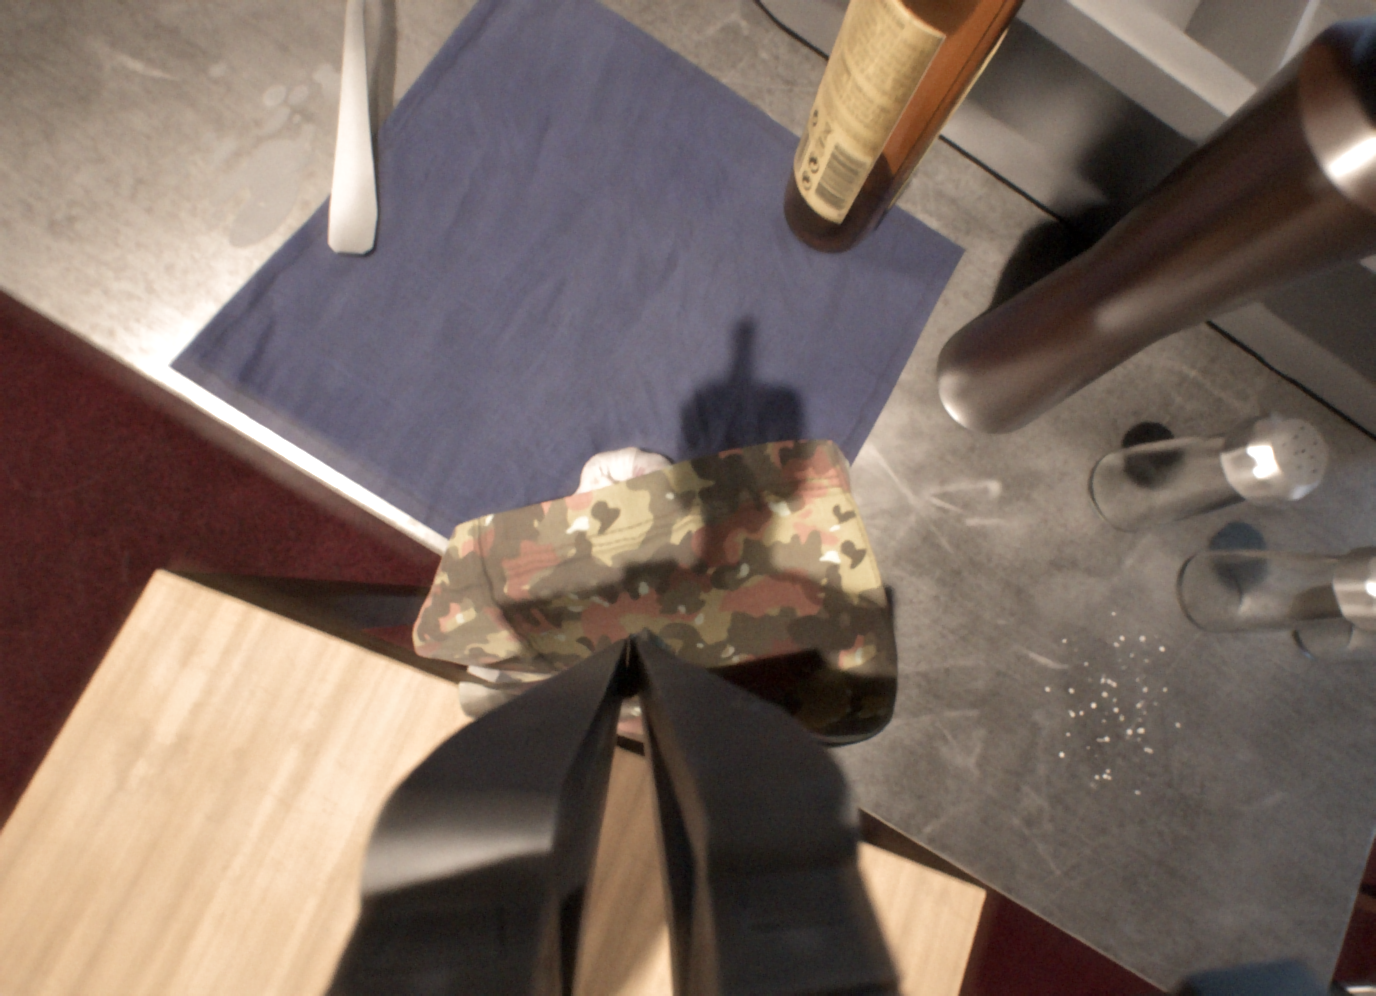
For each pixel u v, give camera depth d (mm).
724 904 63
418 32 267
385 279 248
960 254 294
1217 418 307
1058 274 214
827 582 235
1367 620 218
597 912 288
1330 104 124
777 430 266
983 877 255
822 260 281
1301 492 213
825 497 235
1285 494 214
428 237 253
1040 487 285
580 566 210
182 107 246
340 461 235
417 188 255
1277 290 159
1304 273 149
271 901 268
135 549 1008
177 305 235
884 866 313
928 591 269
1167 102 213
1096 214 288
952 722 262
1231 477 222
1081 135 257
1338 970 1252
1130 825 269
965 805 258
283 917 268
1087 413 295
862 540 230
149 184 240
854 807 69
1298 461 211
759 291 274
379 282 247
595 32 279
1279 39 231
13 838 256
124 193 238
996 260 298
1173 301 173
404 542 1077
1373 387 288
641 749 315
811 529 236
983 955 1076
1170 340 309
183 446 1041
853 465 271
